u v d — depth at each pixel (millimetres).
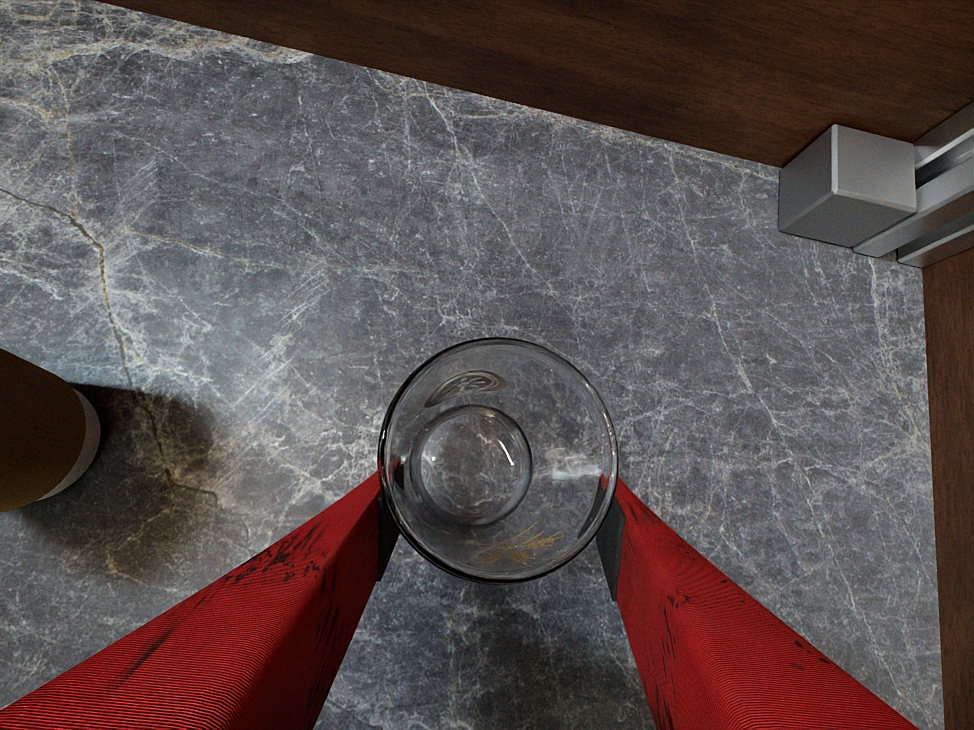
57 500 182
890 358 238
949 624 208
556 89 233
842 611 208
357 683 180
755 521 212
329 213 221
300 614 76
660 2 186
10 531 178
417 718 180
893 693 203
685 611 81
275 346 204
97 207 209
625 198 241
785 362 231
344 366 206
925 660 207
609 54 211
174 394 195
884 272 249
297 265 213
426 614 188
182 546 183
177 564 182
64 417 161
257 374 201
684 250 238
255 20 226
